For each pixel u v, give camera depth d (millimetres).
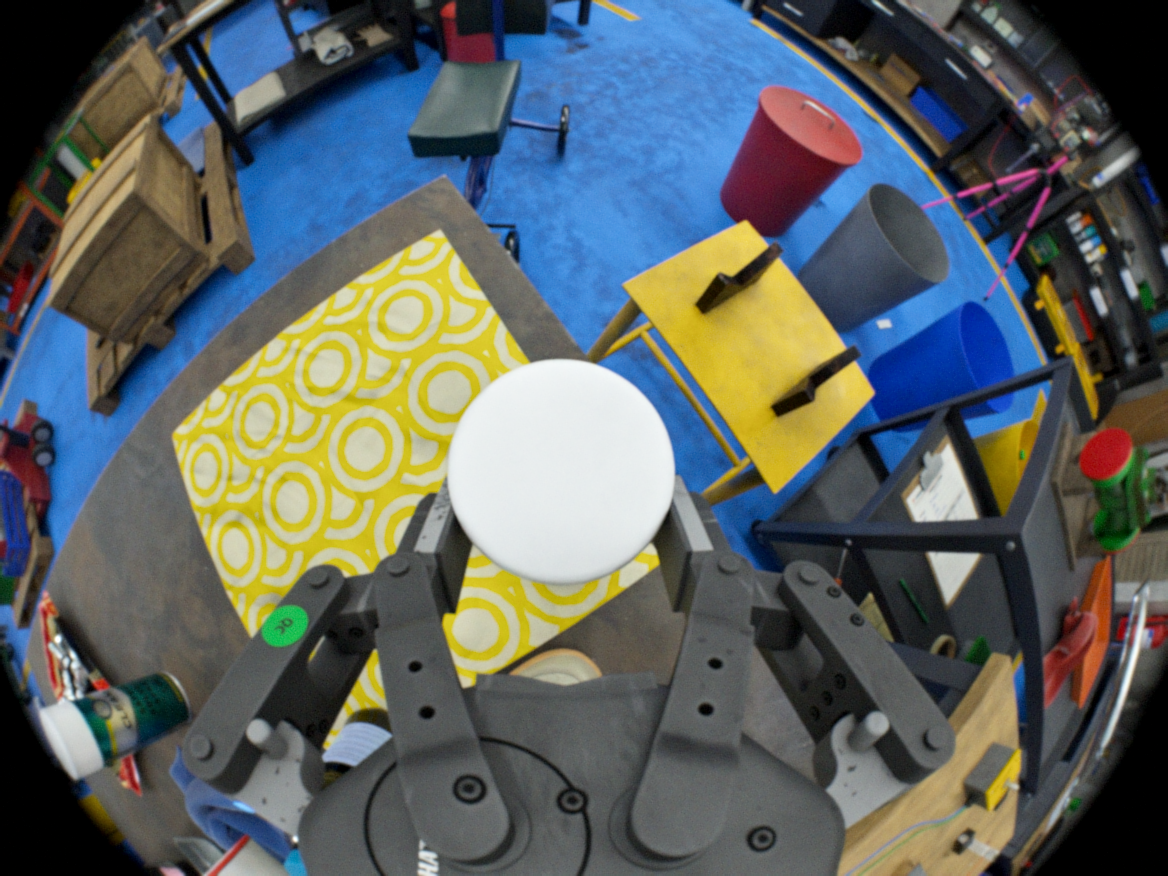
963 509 691
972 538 359
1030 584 279
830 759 51
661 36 1525
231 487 265
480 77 708
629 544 107
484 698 59
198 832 170
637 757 50
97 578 219
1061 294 1467
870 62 1583
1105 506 264
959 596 660
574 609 280
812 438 623
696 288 645
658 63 1457
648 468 110
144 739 137
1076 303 1255
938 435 715
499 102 684
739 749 50
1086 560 347
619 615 283
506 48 1397
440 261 314
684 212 1279
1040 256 1426
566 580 104
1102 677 630
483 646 269
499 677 64
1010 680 241
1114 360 1151
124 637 215
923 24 857
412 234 317
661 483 110
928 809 209
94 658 194
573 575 104
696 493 123
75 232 425
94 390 812
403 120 1262
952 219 1535
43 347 877
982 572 677
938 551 429
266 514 266
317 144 1216
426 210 322
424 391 294
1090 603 304
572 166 1272
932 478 684
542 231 1212
